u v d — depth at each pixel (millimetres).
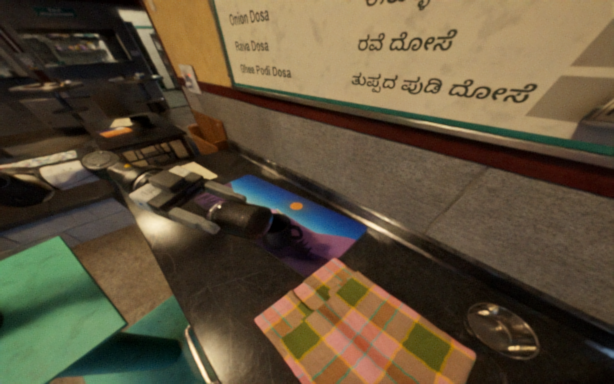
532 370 336
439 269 488
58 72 3602
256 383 332
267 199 719
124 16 5392
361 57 363
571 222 304
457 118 317
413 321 390
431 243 490
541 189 305
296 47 444
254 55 551
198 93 982
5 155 2709
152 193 297
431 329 377
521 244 371
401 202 509
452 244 476
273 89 579
